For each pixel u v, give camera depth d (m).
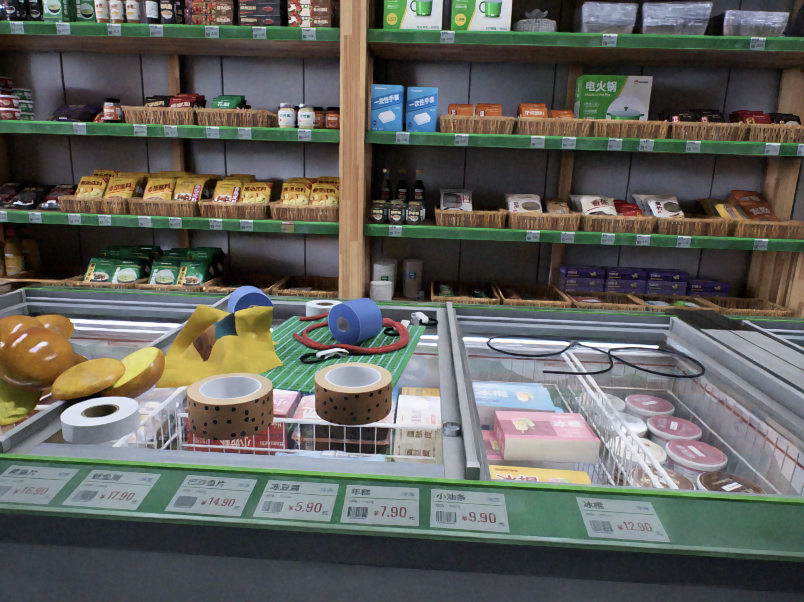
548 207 2.552
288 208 2.450
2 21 2.321
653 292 2.716
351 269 2.454
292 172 2.854
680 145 2.293
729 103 2.670
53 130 2.414
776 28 2.216
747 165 2.730
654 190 2.780
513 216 2.411
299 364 0.979
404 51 2.471
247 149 2.839
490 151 2.779
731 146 2.284
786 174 2.617
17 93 2.605
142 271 2.730
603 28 2.254
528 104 2.474
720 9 2.580
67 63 2.788
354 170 2.355
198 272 2.671
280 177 2.863
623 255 2.862
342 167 2.355
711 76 2.647
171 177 2.688
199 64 2.756
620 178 2.776
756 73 2.634
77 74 2.798
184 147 2.828
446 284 2.806
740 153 2.288
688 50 2.276
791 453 0.940
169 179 2.622
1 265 2.753
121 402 0.749
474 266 2.916
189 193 2.578
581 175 2.782
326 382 0.775
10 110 2.432
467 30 2.236
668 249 2.843
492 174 2.804
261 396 0.724
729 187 2.758
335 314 1.092
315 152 2.825
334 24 2.362
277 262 2.966
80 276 2.689
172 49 2.591
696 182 2.761
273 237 2.936
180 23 2.387
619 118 2.539
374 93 2.328
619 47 2.219
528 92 2.706
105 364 0.818
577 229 2.425
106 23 2.302
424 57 2.589
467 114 2.423
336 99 2.760
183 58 2.754
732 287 2.871
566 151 2.722
